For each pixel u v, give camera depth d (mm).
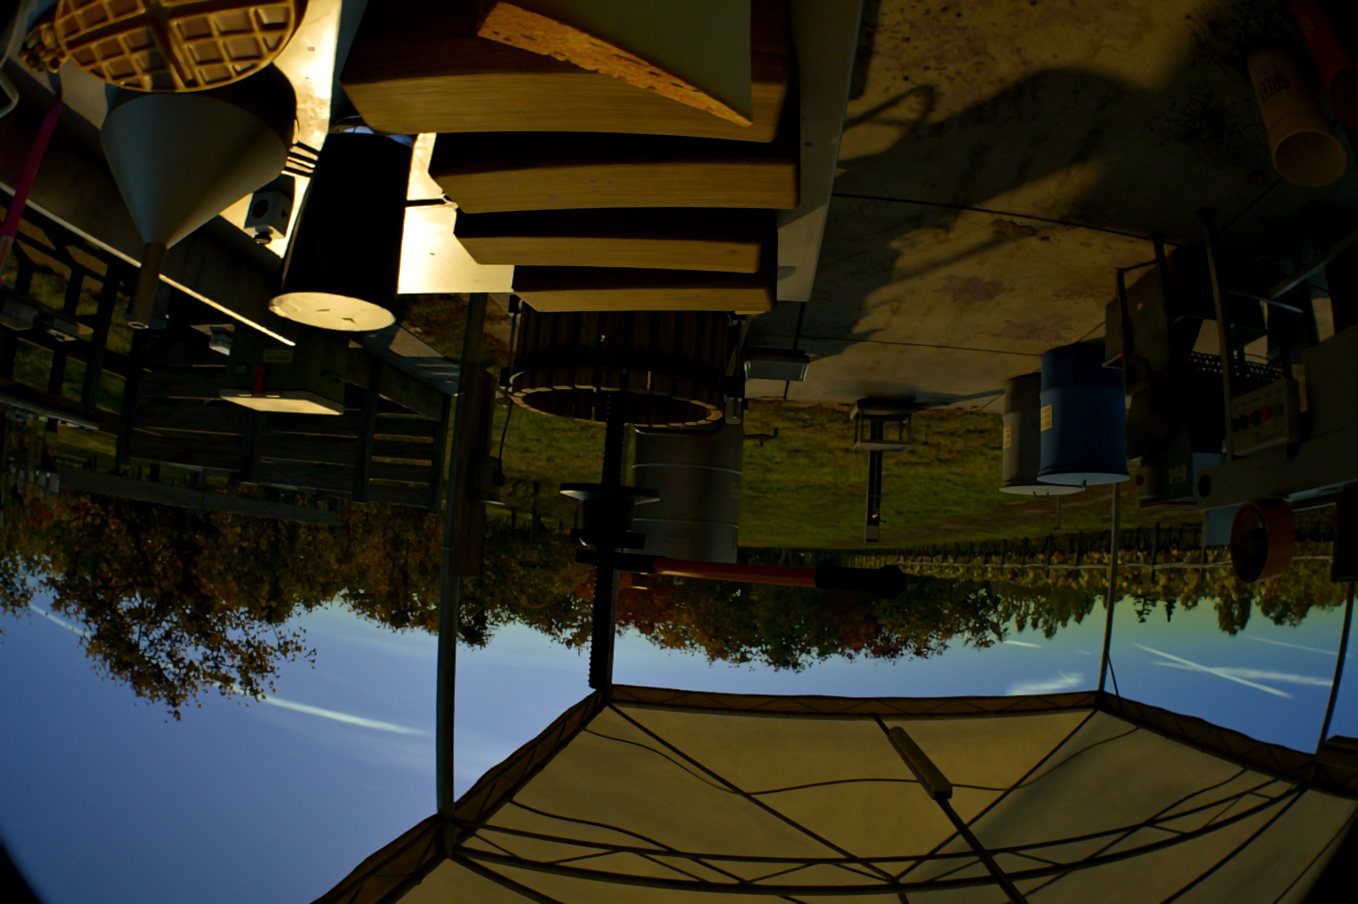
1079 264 2608
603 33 211
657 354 1205
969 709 4921
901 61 1596
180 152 374
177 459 3740
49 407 2575
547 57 296
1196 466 2386
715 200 418
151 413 3810
